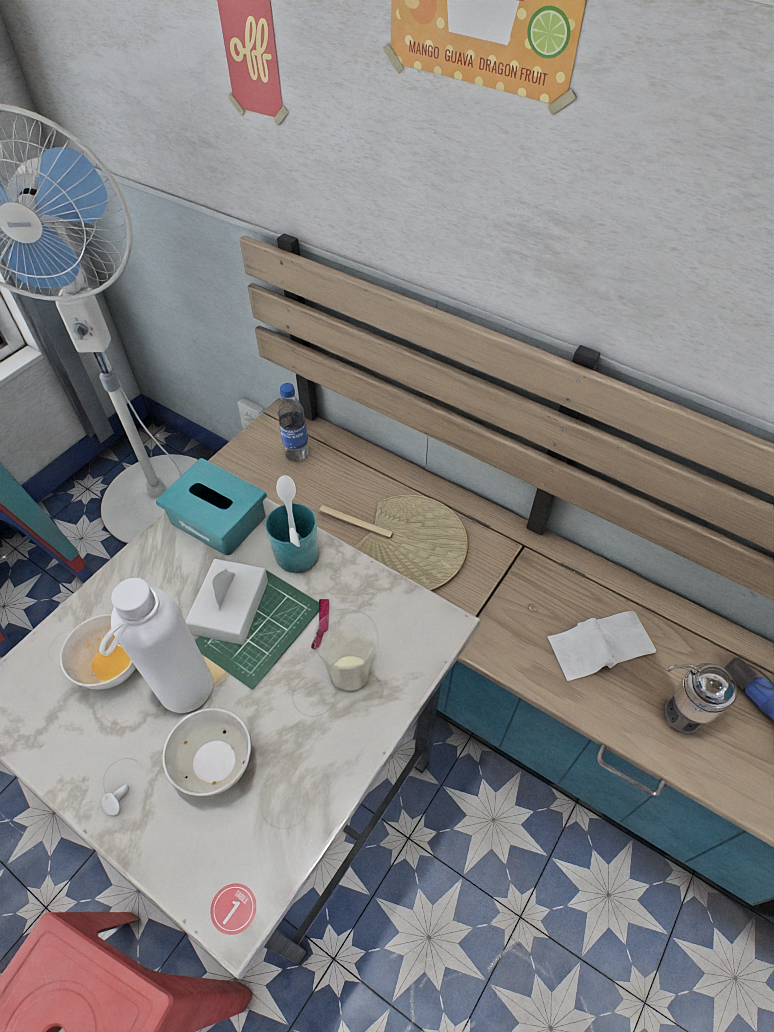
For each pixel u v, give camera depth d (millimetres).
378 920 1443
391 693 1002
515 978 1374
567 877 1495
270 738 959
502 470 1435
